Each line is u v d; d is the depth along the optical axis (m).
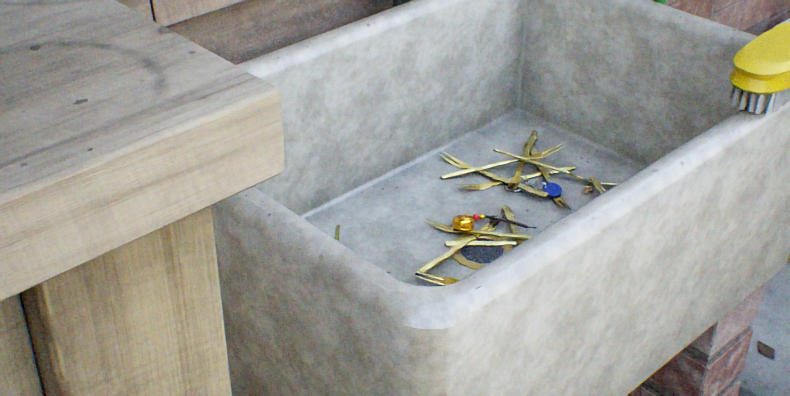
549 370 0.852
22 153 0.309
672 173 0.883
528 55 1.342
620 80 1.246
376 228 1.157
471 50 1.270
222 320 0.404
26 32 0.383
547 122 1.360
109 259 0.350
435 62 1.231
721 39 1.126
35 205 0.298
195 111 0.332
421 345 0.728
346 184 1.206
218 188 0.345
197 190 0.339
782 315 1.627
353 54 1.127
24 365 0.362
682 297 0.992
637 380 0.996
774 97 0.963
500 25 1.291
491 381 0.789
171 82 0.349
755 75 0.943
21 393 0.366
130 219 0.324
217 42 1.120
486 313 0.743
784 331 1.594
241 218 0.837
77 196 0.307
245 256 0.857
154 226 0.332
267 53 1.173
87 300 0.351
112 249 0.326
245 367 0.939
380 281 0.748
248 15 1.137
